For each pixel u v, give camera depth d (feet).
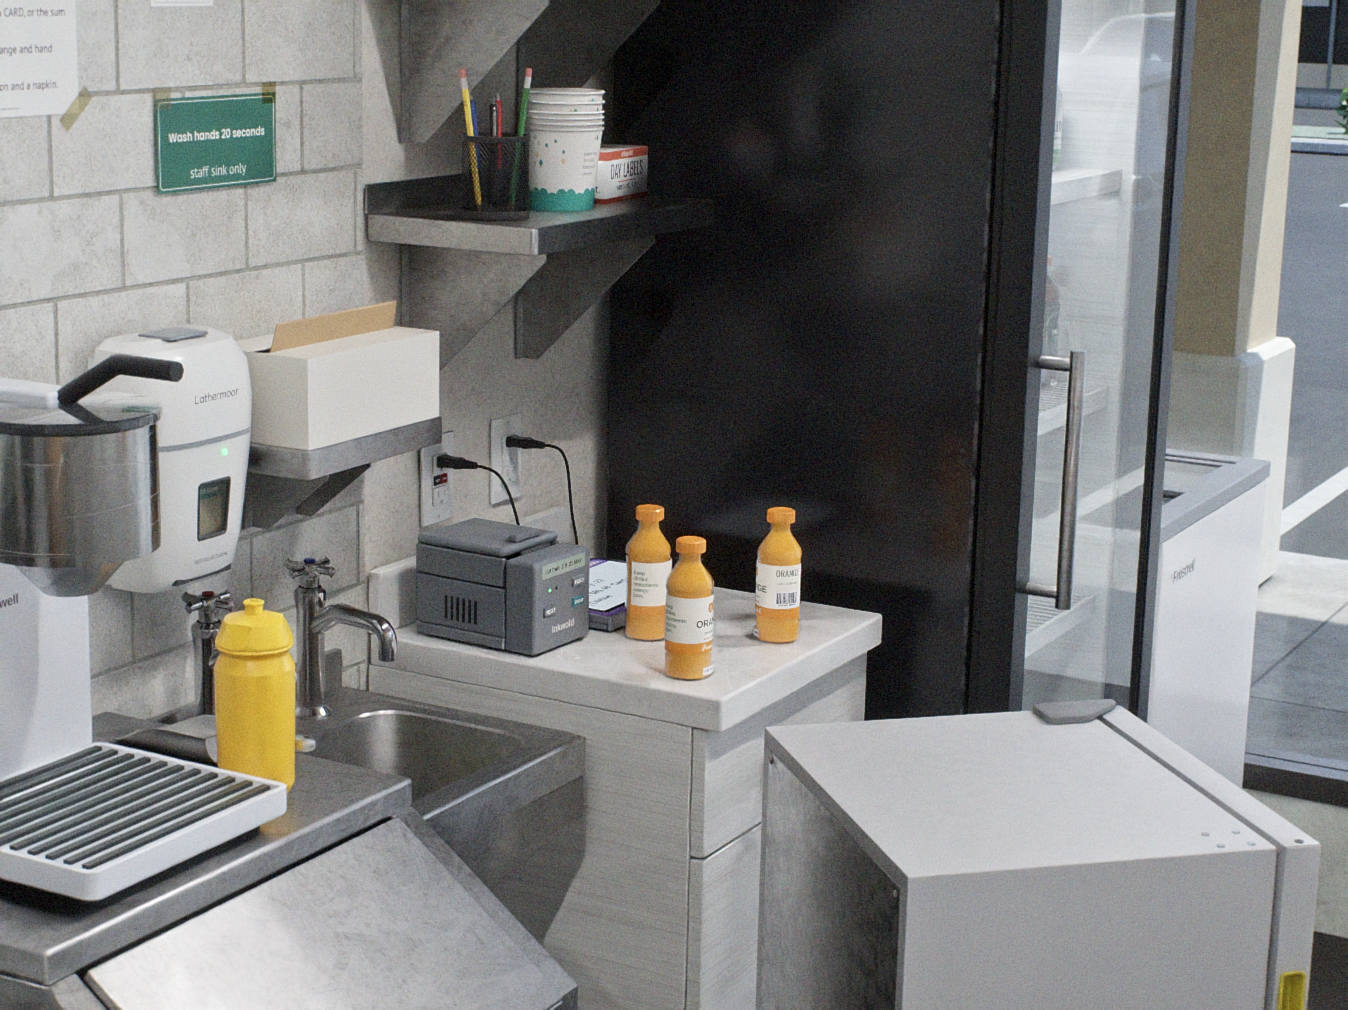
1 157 7.766
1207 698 13.536
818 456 10.648
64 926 6.451
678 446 10.990
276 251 9.048
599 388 11.275
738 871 9.568
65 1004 6.294
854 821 8.267
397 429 9.009
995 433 10.216
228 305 8.845
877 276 10.351
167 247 8.515
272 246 9.024
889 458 10.480
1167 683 12.818
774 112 10.448
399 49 9.575
